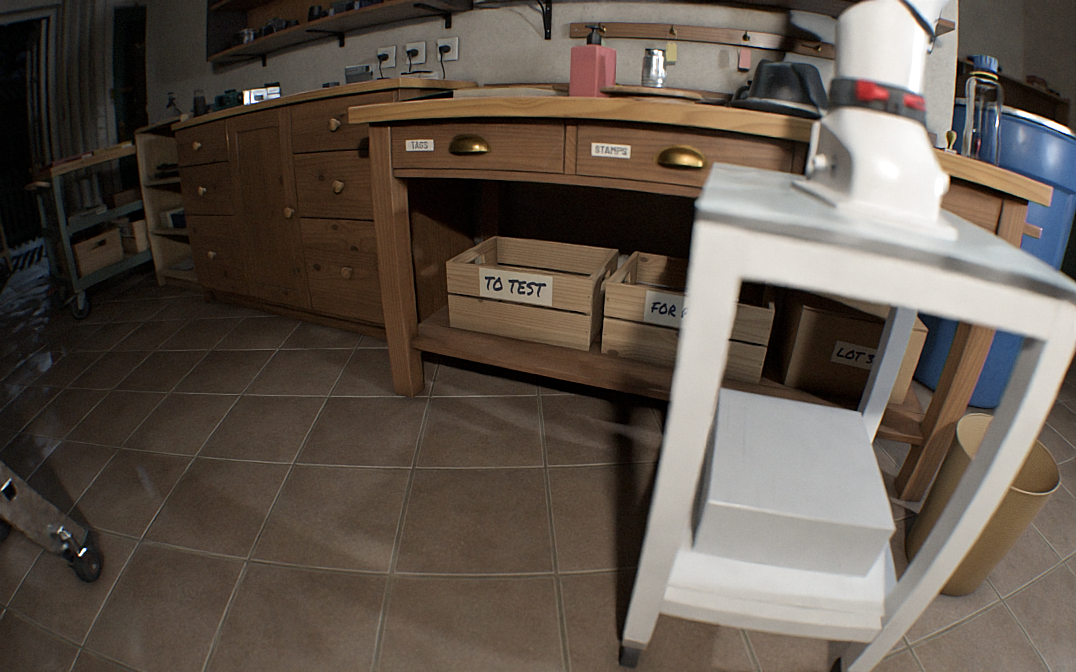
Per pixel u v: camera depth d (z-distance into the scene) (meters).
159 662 0.527
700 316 0.399
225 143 1.491
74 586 0.586
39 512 0.529
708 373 0.418
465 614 0.744
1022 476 0.685
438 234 1.580
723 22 1.224
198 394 1.282
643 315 1.165
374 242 1.431
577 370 1.167
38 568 0.579
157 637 0.569
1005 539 0.593
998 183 0.610
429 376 1.450
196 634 0.602
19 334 1.582
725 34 1.224
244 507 0.904
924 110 0.378
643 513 0.977
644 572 0.550
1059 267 1.025
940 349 1.344
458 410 1.298
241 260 1.701
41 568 0.583
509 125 0.933
